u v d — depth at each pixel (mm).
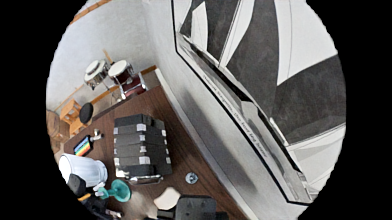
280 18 108
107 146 395
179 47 534
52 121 753
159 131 342
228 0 166
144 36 1289
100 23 744
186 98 922
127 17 922
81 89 1146
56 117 880
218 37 270
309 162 145
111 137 418
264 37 159
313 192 121
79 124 1034
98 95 1471
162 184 345
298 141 173
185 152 412
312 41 82
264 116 257
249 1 132
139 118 297
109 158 369
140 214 263
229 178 896
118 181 318
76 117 1327
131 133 275
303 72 122
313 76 106
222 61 311
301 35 93
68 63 737
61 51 553
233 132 473
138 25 1104
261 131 288
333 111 83
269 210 398
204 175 370
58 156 857
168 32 595
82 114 921
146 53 1530
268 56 175
